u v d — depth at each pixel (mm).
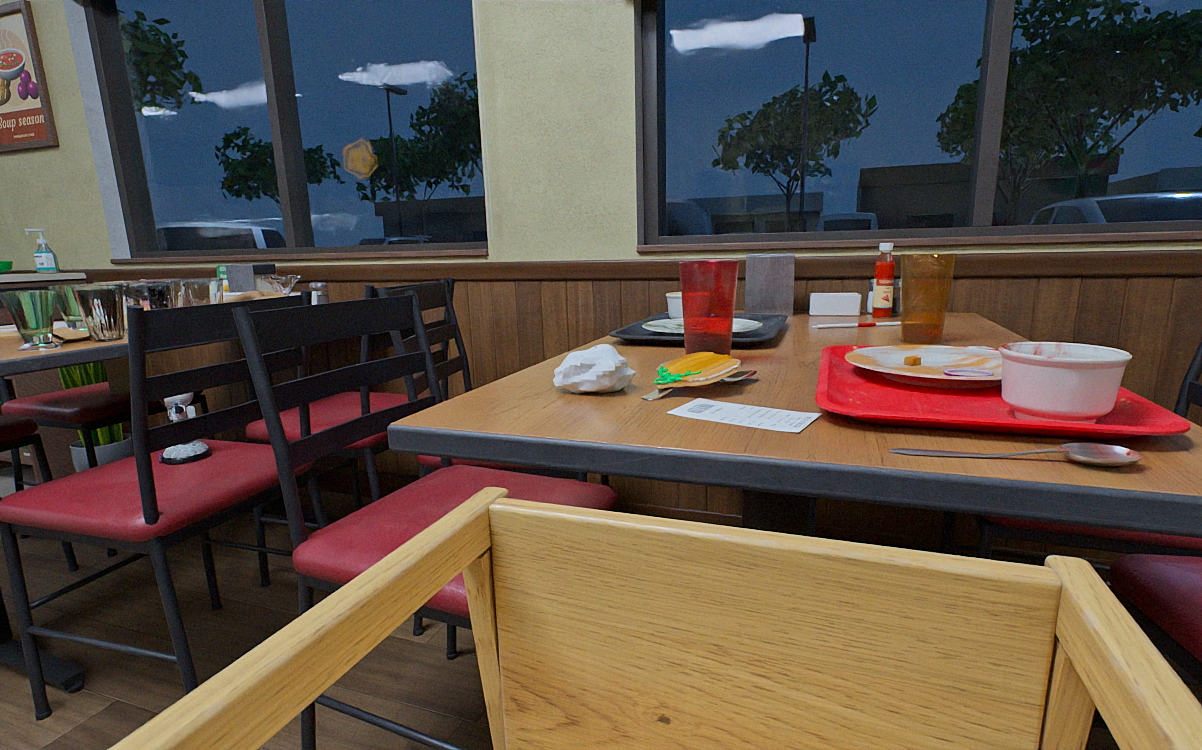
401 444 632
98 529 1069
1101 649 276
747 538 380
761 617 385
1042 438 539
